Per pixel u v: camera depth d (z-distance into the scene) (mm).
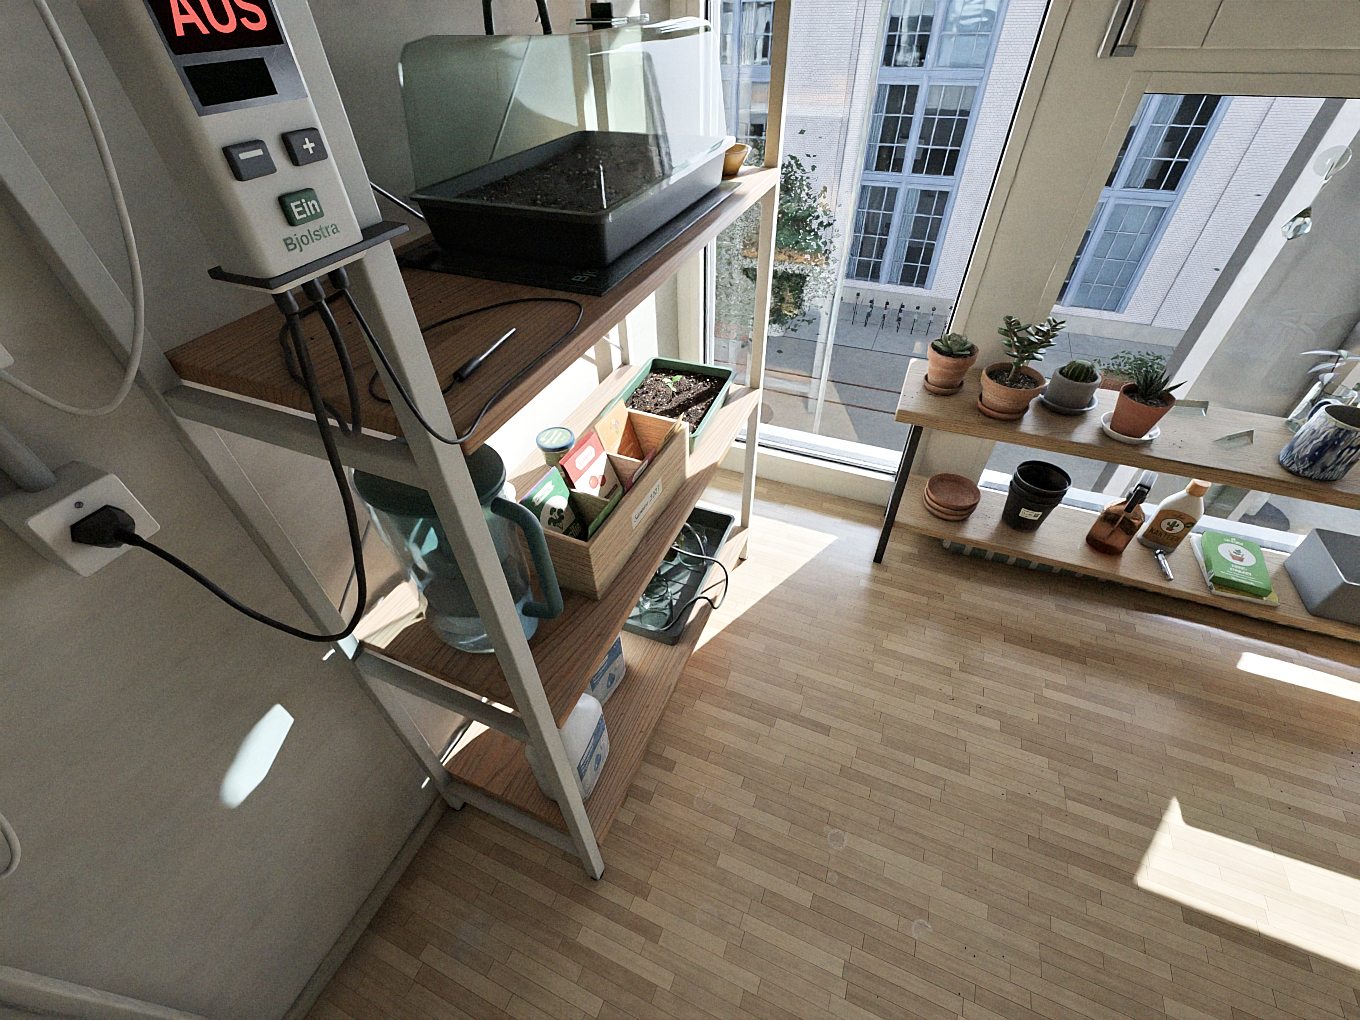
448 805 1052
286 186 231
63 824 507
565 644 709
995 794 1046
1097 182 1006
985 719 1151
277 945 770
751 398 1113
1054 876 949
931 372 1187
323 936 848
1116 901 922
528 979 868
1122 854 970
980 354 1263
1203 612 1328
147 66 189
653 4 1035
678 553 1337
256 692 648
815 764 1094
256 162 216
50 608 461
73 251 396
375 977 875
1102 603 1354
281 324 508
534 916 927
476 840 1012
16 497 419
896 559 1472
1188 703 1165
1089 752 1098
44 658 466
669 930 909
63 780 499
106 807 536
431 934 913
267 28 211
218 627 590
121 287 452
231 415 439
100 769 523
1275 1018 815
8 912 486
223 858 662
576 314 508
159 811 582
